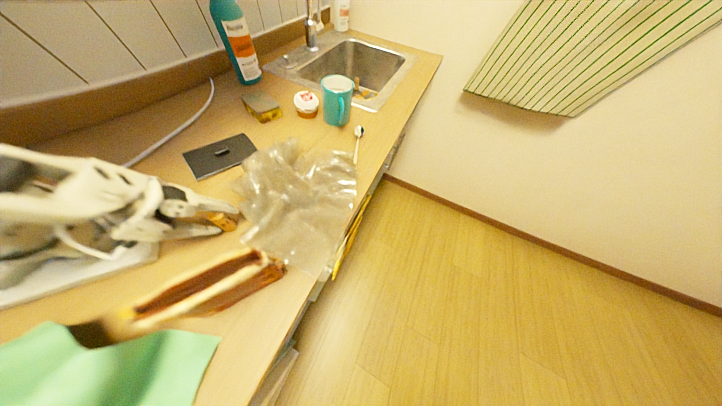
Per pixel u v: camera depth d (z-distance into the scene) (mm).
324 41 775
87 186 179
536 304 1142
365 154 439
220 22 435
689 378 1054
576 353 1038
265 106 453
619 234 1076
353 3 821
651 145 775
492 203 1267
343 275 1122
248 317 249
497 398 907
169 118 443
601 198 972
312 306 1021
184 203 220
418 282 1140
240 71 517
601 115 757
